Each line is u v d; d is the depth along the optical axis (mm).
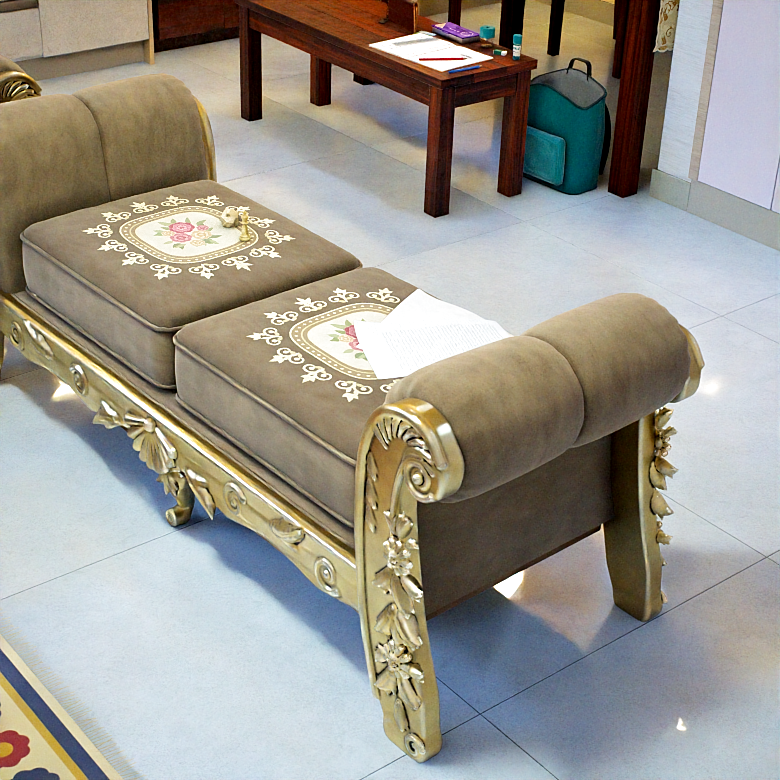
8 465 3241
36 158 3239
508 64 4460
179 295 2921
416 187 4760
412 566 2307
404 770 2461
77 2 5504
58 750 2469
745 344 3861
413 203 4640
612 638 2782
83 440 3342
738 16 4259
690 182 4615
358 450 2315
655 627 2815
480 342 2771
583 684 2664
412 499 2309
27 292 3277
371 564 2406
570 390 2319
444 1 6592
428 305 2907
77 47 5581
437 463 2163
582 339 2380
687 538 3077
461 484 2231
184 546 2997
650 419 2678
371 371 2660
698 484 3261
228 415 2734
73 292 3094
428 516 2460
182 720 2550
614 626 2813
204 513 3103
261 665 2683
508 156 4649
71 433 3367
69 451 3300
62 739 2493
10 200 3232
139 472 3233
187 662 2683
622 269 4251
